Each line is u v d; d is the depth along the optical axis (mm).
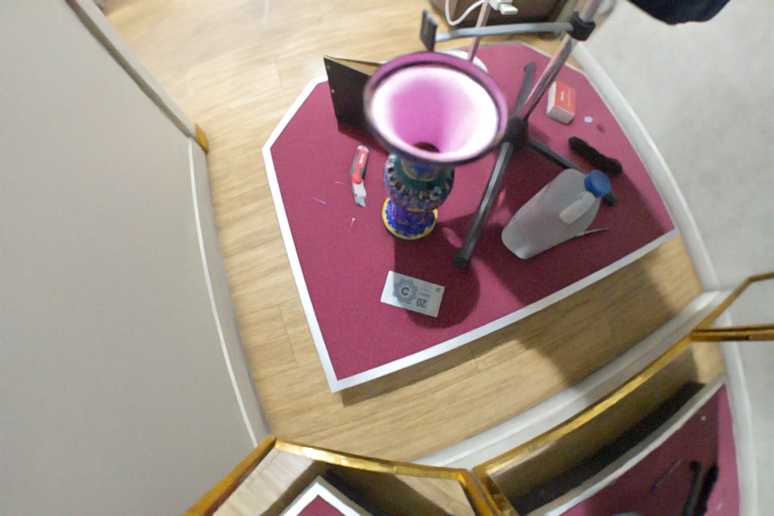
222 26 1098
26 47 233
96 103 410
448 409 750
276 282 825
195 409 479
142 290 456
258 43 1059
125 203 466
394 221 662
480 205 665
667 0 188
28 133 252
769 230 541
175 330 517
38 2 239
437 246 692
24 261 230
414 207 494
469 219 709
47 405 206
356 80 592
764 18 337
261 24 1093
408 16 1103
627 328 802
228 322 739
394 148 310
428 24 319
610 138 786
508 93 810
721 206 697
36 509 135
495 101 340
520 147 681
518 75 831
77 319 295
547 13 1046
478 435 728
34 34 245
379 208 712
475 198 722
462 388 764
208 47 1063
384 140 311
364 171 735
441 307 659
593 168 756
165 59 1055
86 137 378
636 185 748
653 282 839
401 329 646
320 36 1064
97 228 378
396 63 344
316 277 671
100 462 241
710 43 527
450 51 823
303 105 785
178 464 370
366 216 707
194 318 600
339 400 752
